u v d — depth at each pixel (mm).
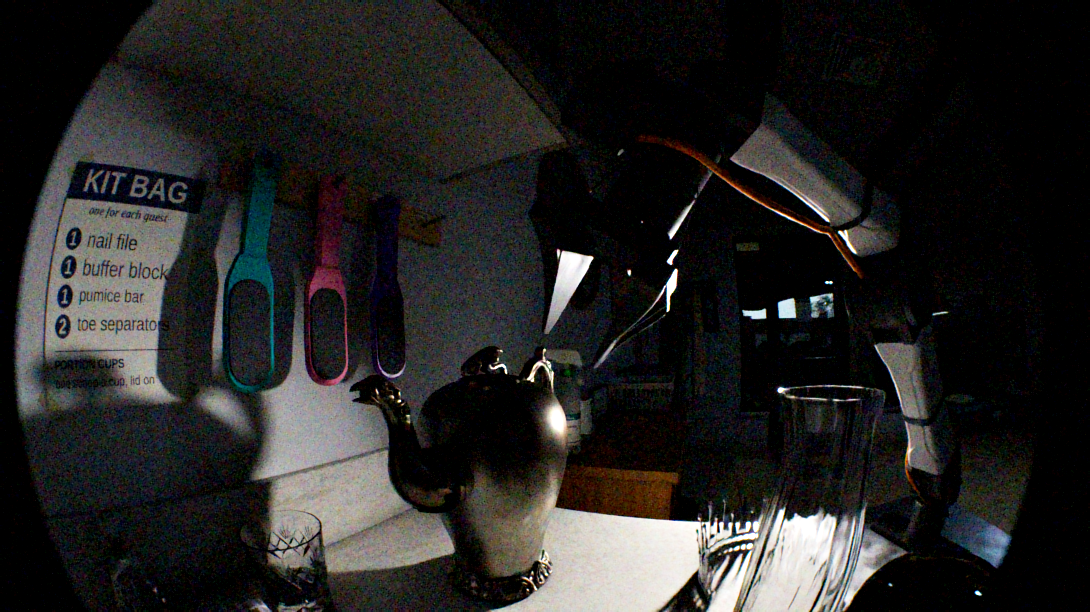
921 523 197
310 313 311
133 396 160
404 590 271
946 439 176
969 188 743
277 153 243
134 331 163
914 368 190
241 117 231
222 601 174
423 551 349
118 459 135
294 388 333
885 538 257
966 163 581
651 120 197
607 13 868
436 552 350
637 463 668
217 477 235
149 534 140
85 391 109
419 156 461
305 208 333
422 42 234
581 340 1222
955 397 1629
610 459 708
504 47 256
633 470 632
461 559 288
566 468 694
